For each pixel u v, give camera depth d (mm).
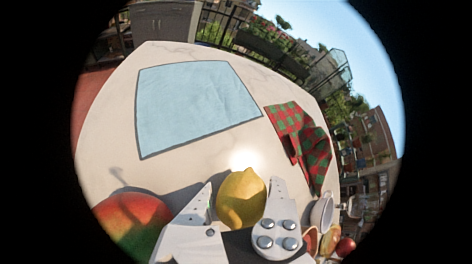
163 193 76
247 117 165
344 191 1167
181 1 357
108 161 52
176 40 774
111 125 66
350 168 814
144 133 89
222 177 113
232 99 167
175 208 75
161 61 137
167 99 118
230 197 69
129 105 88
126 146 72
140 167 74
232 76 195
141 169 74
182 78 142
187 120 121
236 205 63
